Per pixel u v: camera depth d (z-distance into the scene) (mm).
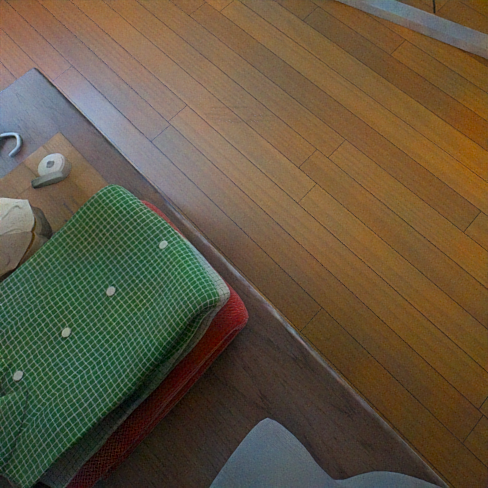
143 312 696
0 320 706
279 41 1593
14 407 661
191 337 708
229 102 1508
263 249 1302
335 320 1212
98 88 1568
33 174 926
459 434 1089
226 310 747
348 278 1253
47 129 972
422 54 1529
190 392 748
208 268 748
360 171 1377
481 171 1349
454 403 1115
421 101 1458
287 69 1544
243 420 726
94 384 661
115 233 740
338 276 1257
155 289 707
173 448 718
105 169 924
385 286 1237
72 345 689
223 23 1643
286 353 762
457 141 1393
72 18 1704
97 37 1659
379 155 1393
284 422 721
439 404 1117
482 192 1323
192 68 1573
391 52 1541
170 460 712
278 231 1320
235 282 815
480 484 1047
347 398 728
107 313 702
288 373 749
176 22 1661
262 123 1467
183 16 1670
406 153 1389
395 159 1384
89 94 1561
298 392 737
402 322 1198
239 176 1398
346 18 1613
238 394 742
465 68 1495
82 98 1556
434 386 1133
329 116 1460
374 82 1499
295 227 1321
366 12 1617
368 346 1180
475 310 1197
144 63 1597
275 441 664
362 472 687
